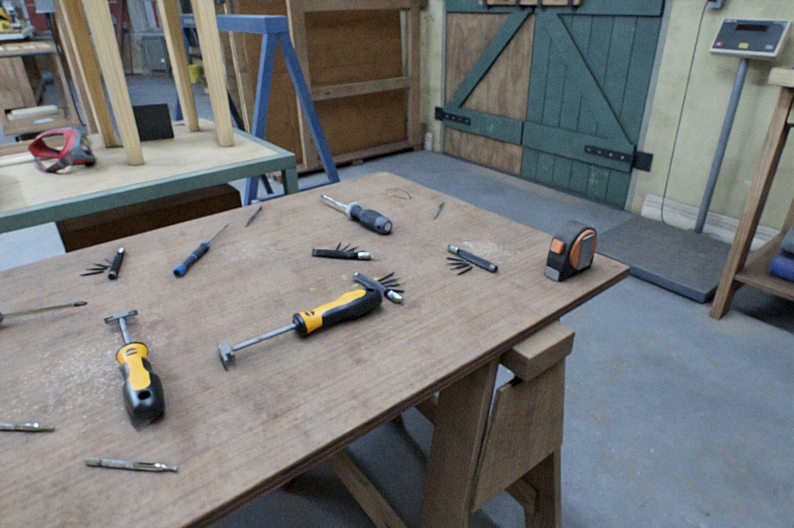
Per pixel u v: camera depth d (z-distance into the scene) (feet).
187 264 2.448
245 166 3.487
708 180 7.616
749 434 4.540
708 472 4.189
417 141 12.942
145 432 1.537
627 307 6.435
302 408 1.620
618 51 8.495
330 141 11.939
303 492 4.102
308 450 1.469
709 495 3.995
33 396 1.683
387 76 12.401
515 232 2.788
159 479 1.384
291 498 4.053
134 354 1.747
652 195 8.752
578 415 4.801
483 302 2.161
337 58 11.425
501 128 10.957
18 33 17.042
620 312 6.337
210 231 2.871
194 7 3.471
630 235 7.868
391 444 4.533
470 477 2.211
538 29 9.578
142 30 27.189
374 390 1.690
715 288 6.491
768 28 6.427
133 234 3.716
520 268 2.423
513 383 2.075
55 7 6.394
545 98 9.927
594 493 4.042
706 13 7.278
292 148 11.415
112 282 2.368
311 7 9.963
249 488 1.359
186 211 3.902
